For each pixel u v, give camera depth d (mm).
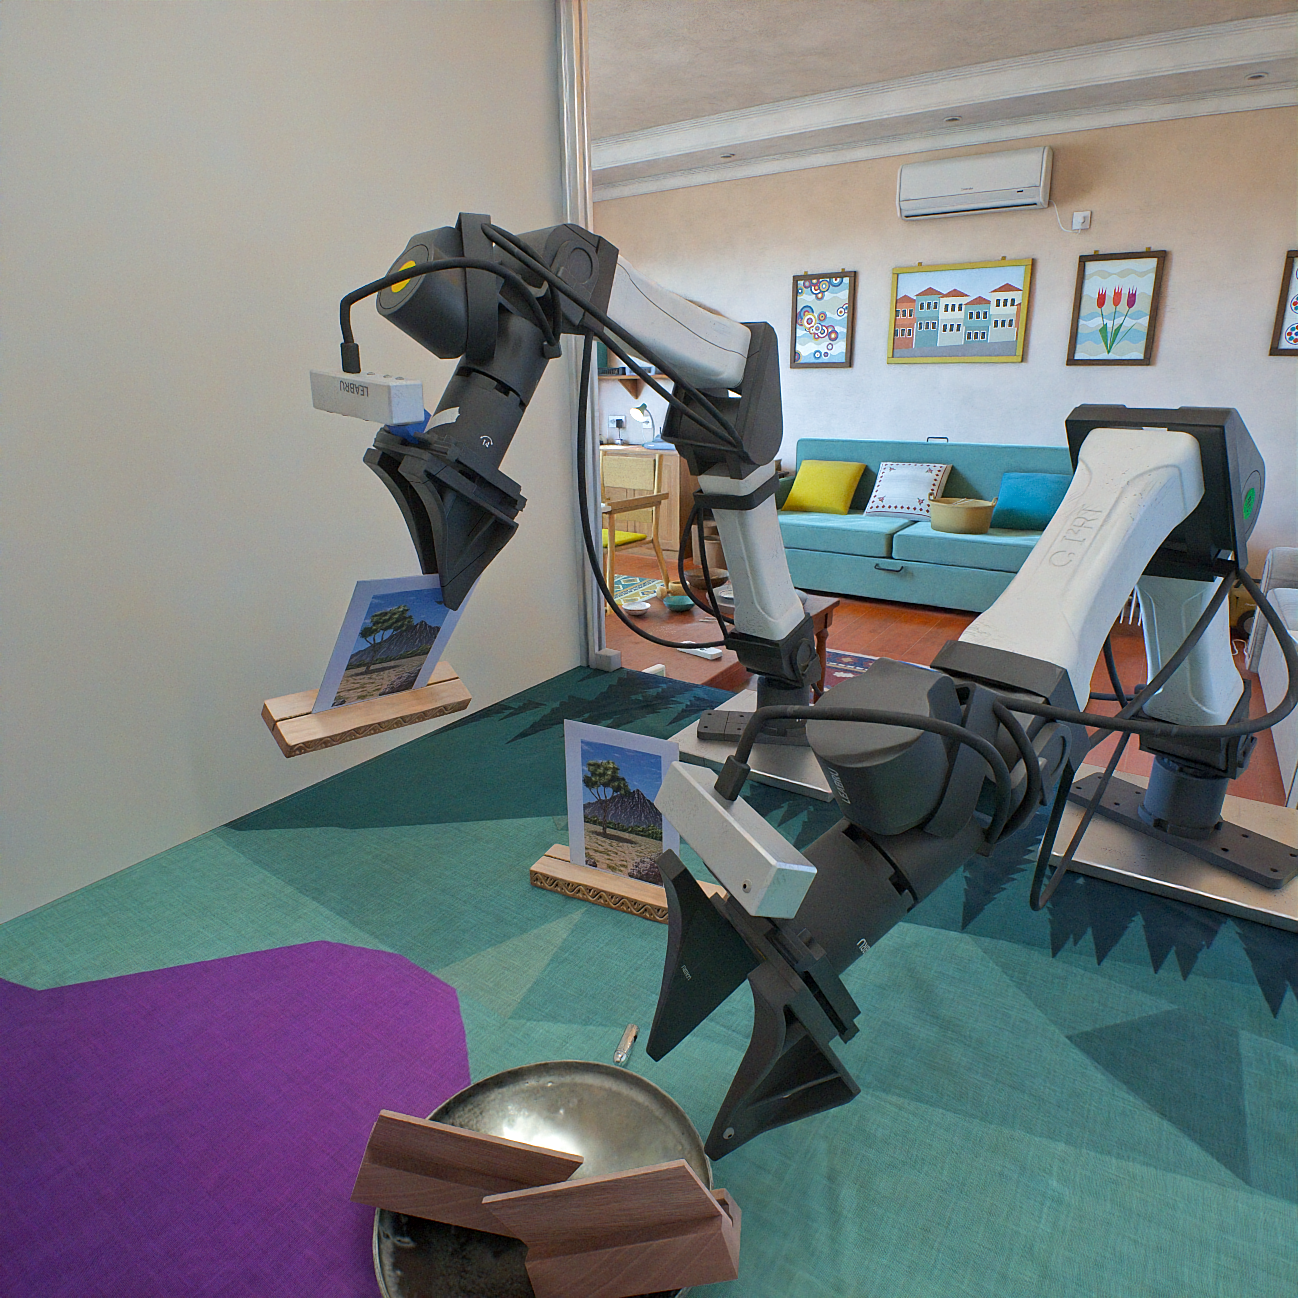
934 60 3829
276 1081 499
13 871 649
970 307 4641
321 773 890
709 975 437
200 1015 553
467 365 553
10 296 582
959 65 3886
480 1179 396
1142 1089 483
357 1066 511
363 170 805
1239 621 3847
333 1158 448
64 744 667
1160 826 729
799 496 4986
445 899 683
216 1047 525
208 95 670
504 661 1108
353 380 484
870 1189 427
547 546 1141
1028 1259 387
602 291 582
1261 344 3952
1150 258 4098
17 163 569
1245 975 574
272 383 767
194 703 757
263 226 732
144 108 631
